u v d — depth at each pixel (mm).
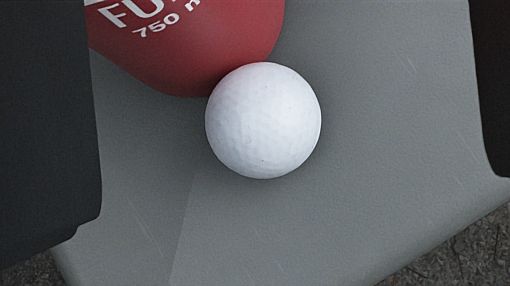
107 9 191
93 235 292
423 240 266
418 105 271
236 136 243
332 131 277
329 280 268
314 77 282
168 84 266
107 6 189
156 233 286
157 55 231
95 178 53
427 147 268
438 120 269
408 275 984
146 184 290
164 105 295
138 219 289
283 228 275
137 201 290
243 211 280
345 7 285
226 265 277
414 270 984
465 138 265
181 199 286
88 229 293
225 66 261
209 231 281
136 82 299
